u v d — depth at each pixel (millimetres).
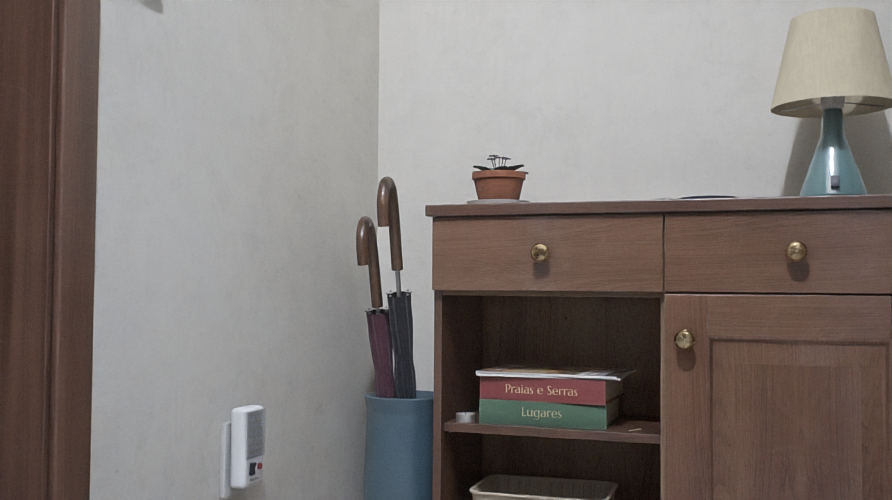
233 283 1586
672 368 1640
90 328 1237
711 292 1643
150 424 1374
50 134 1188
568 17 2032
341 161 1984
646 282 1661
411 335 1888
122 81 1319
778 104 1675
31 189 1194
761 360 1596
